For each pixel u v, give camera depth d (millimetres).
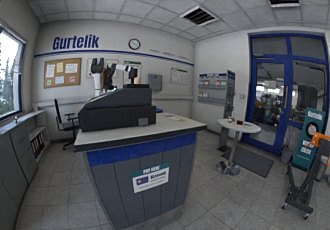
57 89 1864
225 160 1942
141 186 575
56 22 1306
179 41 3177
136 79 1008
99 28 1968
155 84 3046
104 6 1439
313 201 528
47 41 1368
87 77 2185
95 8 1421
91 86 2300
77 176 1270
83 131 456
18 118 990
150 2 1533
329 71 630
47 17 1004
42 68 1512
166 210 759
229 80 2046
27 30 715
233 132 2824
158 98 3251
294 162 1458
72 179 1187
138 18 2113
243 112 2536
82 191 1052
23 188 582
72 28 1612
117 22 2132
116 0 1339
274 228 542
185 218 905
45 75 1599
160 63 3063
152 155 566
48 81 1680
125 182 519
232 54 2499
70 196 920
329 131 774
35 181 867
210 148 2421
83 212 790
